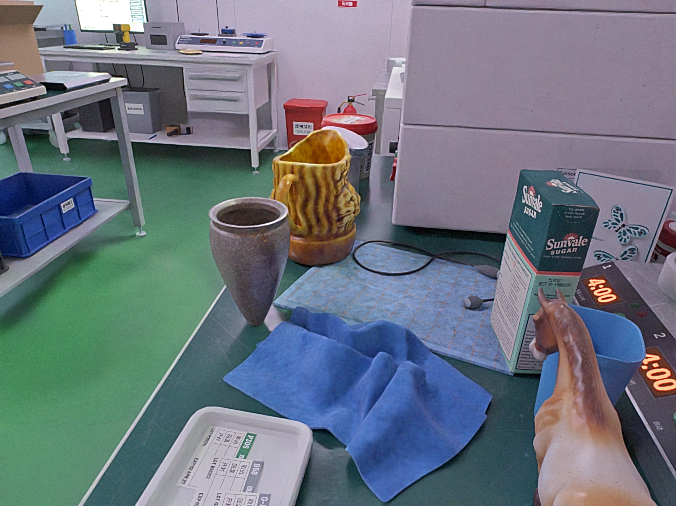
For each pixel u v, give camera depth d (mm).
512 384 447
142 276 2042
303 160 649
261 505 321
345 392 422
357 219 782
